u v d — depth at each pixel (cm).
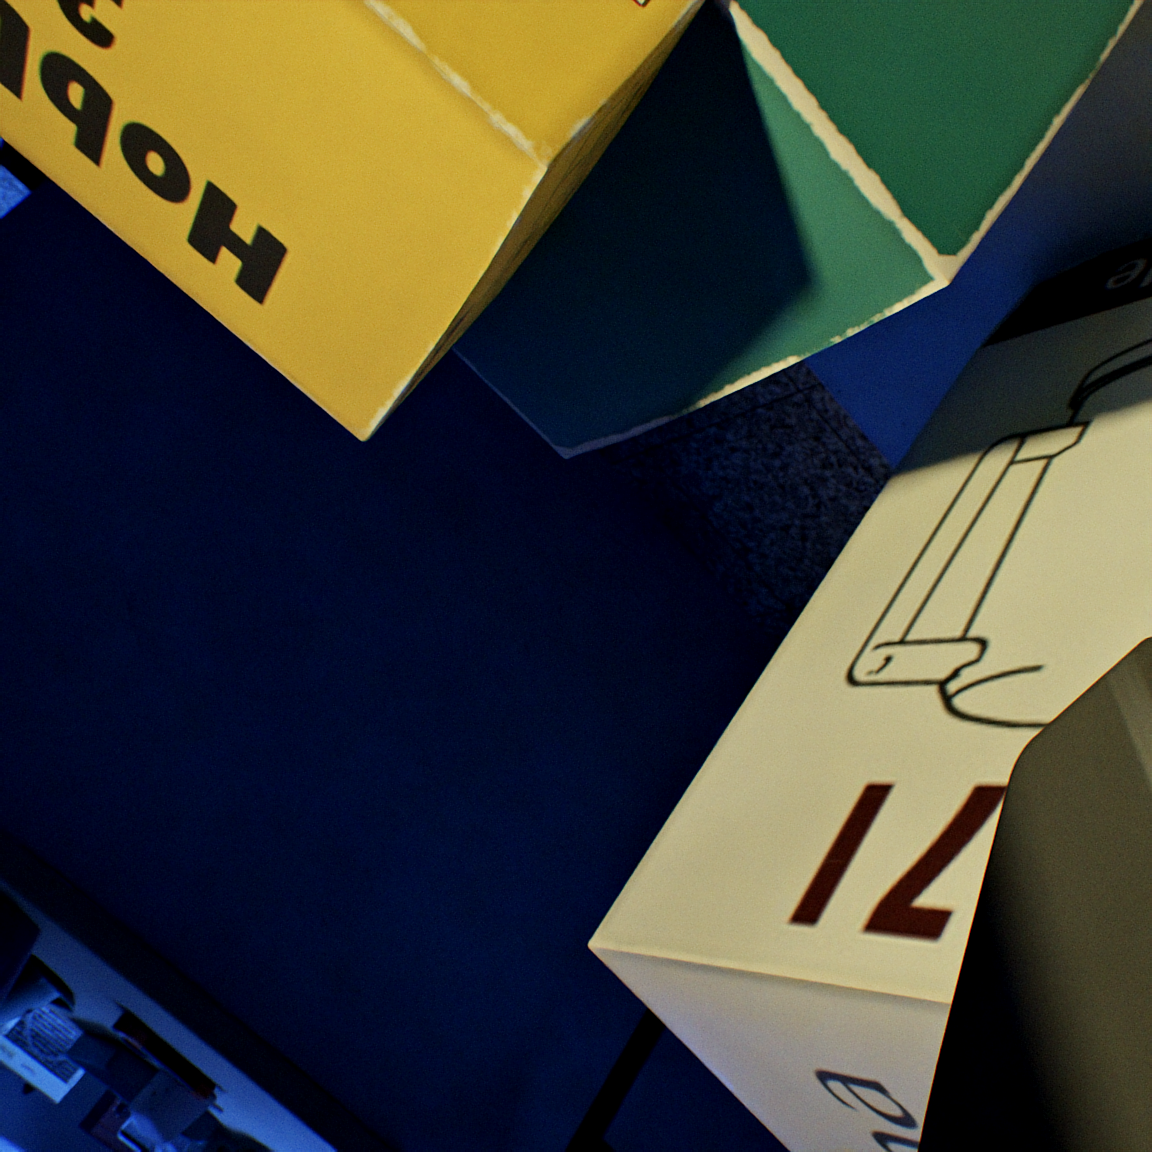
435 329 25.5
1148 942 7.3
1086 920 7.6
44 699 159.5
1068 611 30.6
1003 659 30.8
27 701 158.6
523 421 196.7
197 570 170.2
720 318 28.8
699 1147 195.7
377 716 179.5
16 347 163.2
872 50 25.1
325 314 26.9
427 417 189.0
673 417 32.0
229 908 166.9
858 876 28.7
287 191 24.8
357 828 176.2
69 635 161.7
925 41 25.8
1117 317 38.5
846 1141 33.0
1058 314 40.7
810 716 33.8
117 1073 198.2
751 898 30.3
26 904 154.2
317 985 171.1
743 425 182.1
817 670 35.1
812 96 24.3
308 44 21.9
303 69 22.4
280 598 175.0
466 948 181.7
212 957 165.2
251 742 170.8
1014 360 40.3
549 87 21.5
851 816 30.2
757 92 24.5
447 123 21.5
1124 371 36.3
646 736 200.3
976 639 31.9
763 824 31.9
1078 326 39.5
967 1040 8.2
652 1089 193.1
